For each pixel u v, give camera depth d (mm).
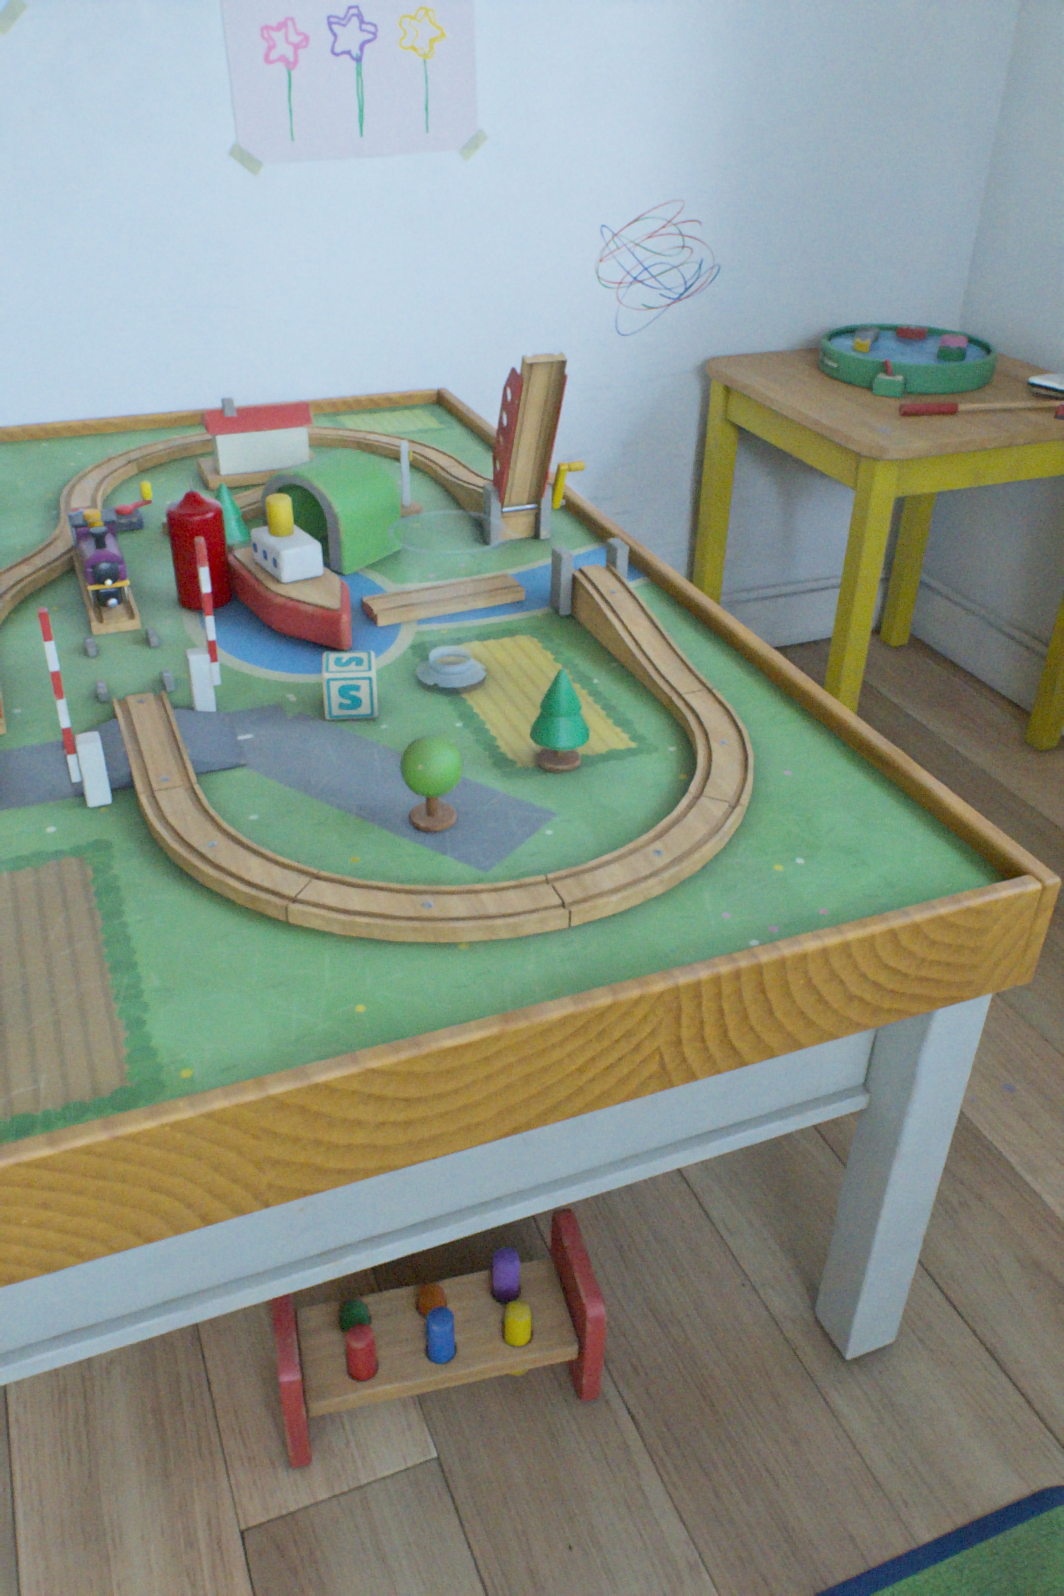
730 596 2087
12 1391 1014
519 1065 693
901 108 1782
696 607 1148
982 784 1815
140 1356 1042
